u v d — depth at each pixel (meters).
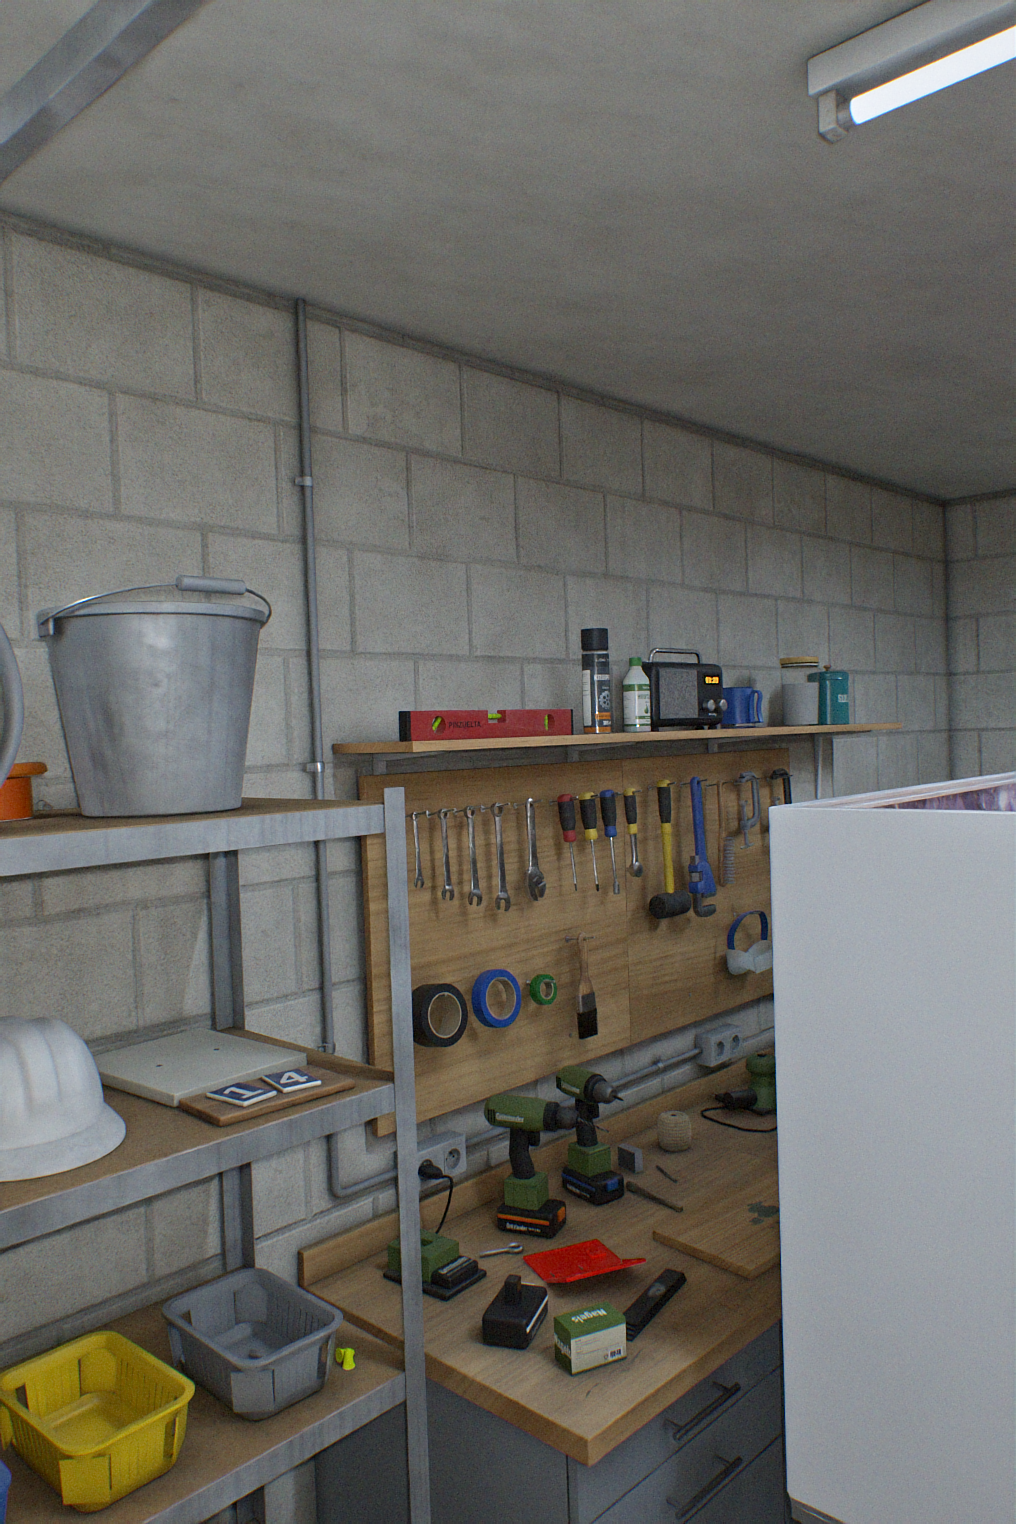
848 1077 1.458
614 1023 2.533
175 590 1.789
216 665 1.395
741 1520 1.843
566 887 2.415
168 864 1.778
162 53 1.241
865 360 2.383
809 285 1.963
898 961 1.405
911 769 3.755
